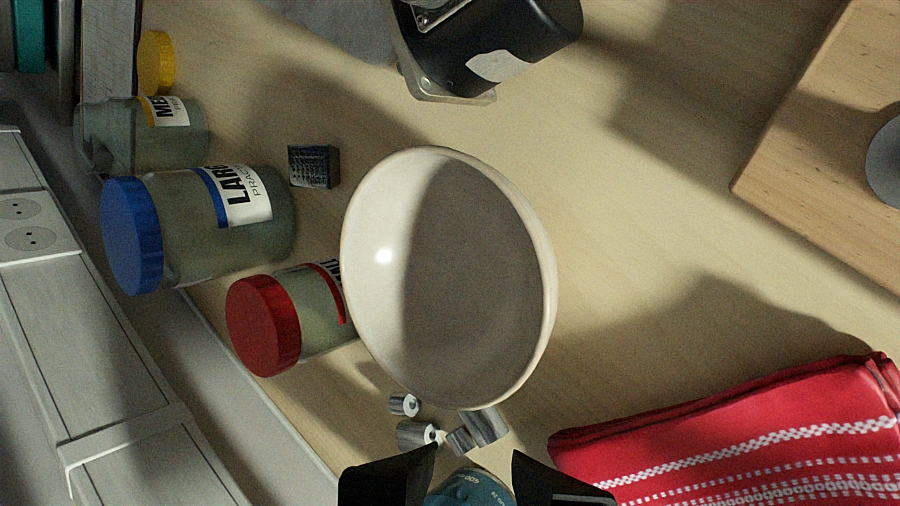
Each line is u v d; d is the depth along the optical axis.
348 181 0.357
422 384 0.270
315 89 0.362
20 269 0.467
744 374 0.214
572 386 0.273
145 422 0.382
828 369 0.173
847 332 0.185
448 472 0.349
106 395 0.390
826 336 0.190
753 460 0.205
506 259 0.277
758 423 0.199
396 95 0.314
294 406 0.466
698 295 0.222
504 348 0.265
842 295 0.184
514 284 0.274
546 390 0.284
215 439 0.441
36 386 0.372
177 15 0.481
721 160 0.205
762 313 0.205
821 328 0.191
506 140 0.271
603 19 0.224
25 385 0.398
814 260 0.188
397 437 0.351
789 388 0.184
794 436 0.192
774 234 0.197
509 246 0.273
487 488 0.310
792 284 0.195
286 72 0.380
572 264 0.260
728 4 0.190
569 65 0.240
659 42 0.211
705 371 0.225
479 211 0.275
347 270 0.286
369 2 0.301
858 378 0.165
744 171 0.180
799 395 0.182
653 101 0.218
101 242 0.608
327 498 0.430
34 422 0.388
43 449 0.372
